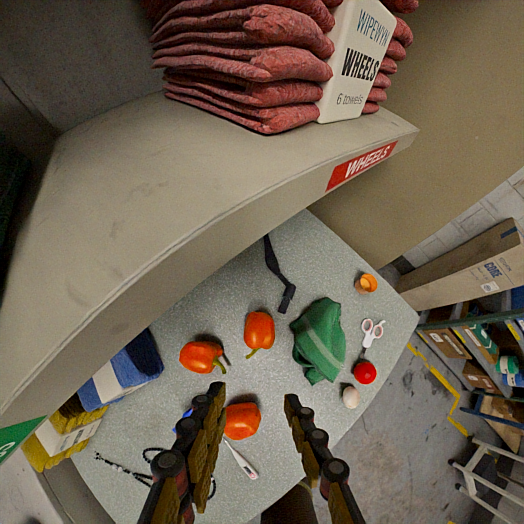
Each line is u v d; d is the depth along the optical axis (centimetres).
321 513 57.4
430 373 116.4
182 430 5.4
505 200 55.6
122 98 11.0
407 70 14.8
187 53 6.0
